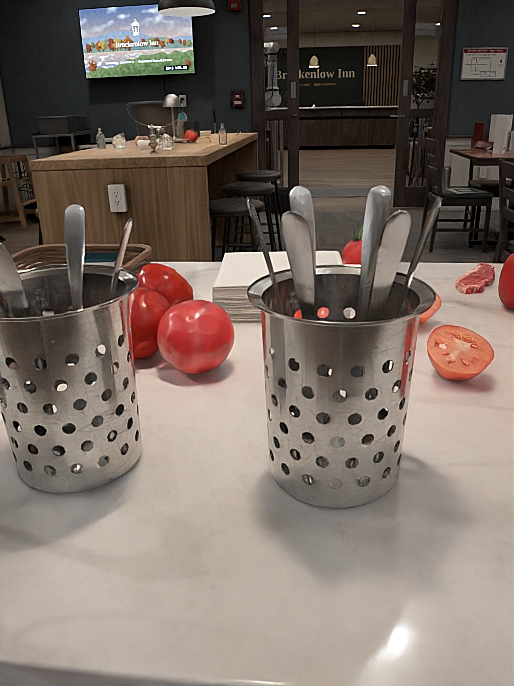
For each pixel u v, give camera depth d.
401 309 0.340
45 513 0.357
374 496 0.356
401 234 0.283
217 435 0.440
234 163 4.391
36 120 6.099
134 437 0.397
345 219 5.691
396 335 0.310
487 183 4.636
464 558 0.312
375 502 0.360
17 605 0.289
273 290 0.371
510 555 0.313
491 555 0.314
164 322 0.519
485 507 0.352
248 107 5.829
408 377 0.337
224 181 4.456
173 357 0.514
